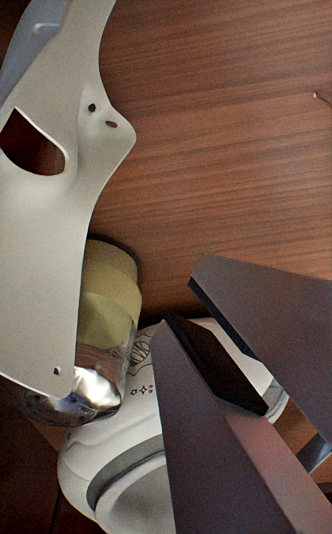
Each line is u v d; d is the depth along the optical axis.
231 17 0.348
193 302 0.493
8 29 0.355
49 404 0.401
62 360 0.334
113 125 0.393
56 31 0.237
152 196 0.428
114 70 0.369
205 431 0.126
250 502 0.109
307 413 0.108
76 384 0.394
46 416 0.409
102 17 0.339
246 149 0.402
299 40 0.355
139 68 0.368
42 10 0.249
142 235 0.450
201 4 0.344
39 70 0.316
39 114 0.317
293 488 0.112
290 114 0.385
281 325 0.123
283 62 0.364
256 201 0.429
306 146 0.400
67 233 0.345
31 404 0.402
